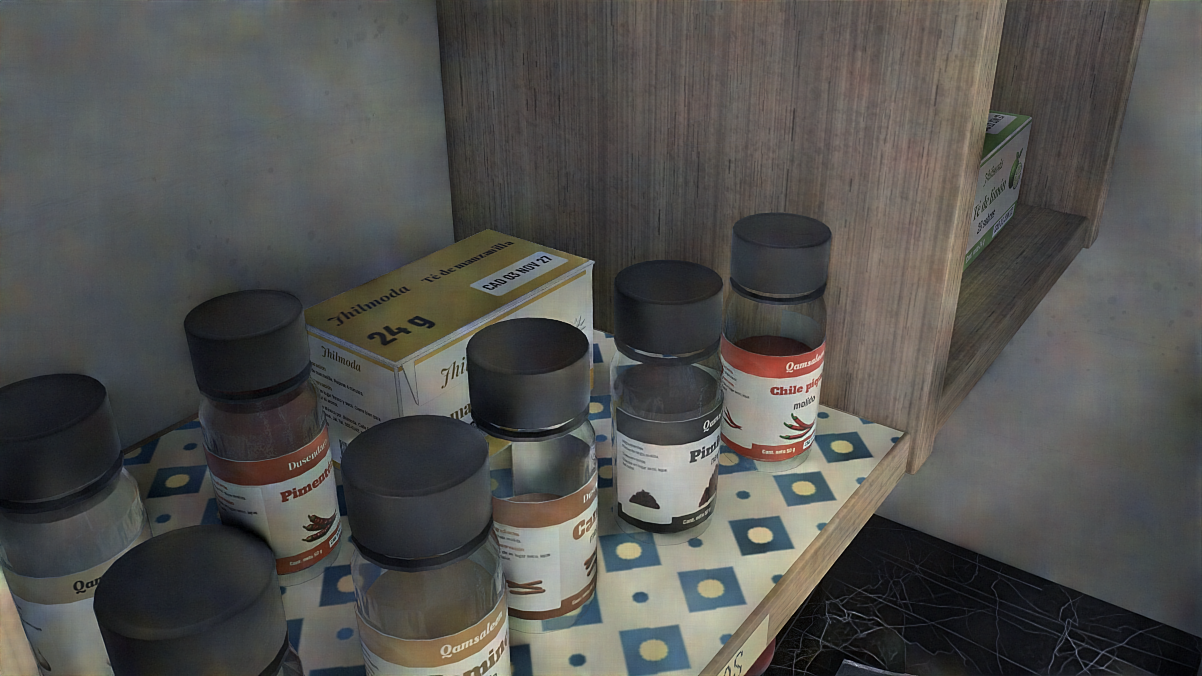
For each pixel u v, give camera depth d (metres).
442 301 0.451
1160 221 0.731
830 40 0.437
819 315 0.493
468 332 0.429
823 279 0.423
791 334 0.469
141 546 0.249
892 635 0.835
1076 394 0.817
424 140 0.589
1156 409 0.784
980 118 0.424
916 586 0.886
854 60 0.434
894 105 0.431
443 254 0.497
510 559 0.354
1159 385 0.775
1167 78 0.694
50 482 0.298
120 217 0.450
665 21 0.481
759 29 0.455
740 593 0.389
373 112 0.552
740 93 0.472
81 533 0.310
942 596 0.875
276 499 0.373
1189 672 0.794
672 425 0.384
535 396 0.325
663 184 0.518
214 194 0.486
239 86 0.481
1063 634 0.833
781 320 0.468
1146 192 0.730
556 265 0.484
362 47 0.534
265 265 0.521
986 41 0.402
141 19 0.433
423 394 0.417
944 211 0.436
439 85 0.587
